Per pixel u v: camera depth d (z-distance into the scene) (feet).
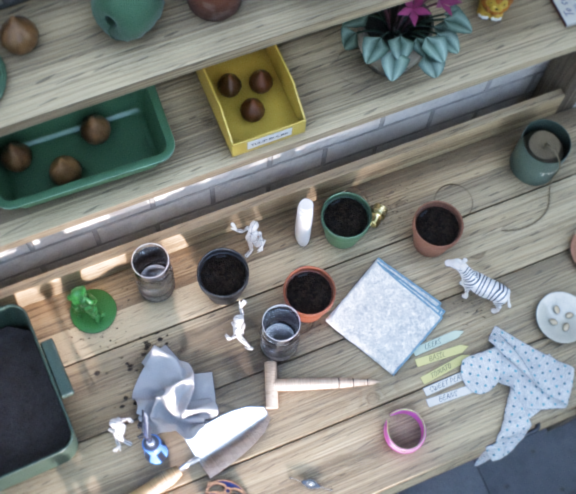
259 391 5.405
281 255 5.714
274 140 4.203
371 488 5.226
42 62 3.428
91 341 5.475
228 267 5.429
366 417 5.372
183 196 5.669
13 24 3.311
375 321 5.548
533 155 5.740
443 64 3.988
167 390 5.214
